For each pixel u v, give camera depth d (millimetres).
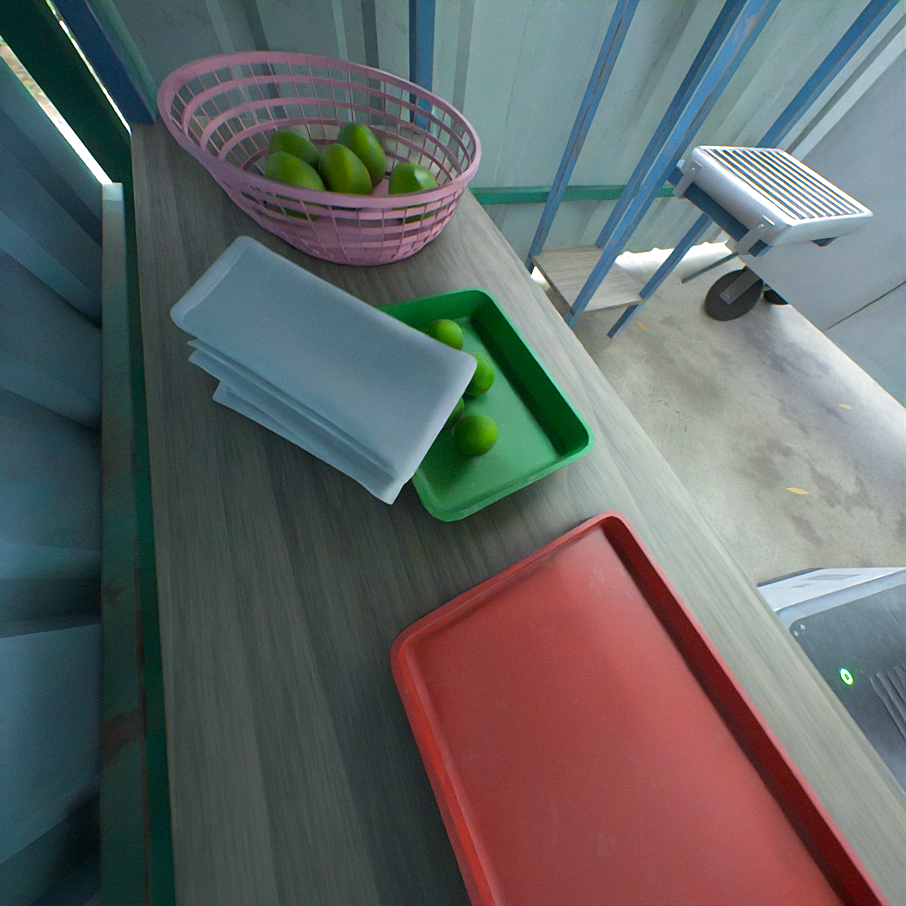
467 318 366
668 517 303
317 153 389
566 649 232
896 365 866
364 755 189
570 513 286
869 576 601
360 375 217
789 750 232
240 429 264
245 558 223
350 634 214
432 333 307
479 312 360
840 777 231
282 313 227
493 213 916
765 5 402
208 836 164
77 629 245
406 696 185
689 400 1054
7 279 287
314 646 208
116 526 295
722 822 204
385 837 175
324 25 492
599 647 237
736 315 1215
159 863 219
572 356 380
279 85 526
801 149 1185
